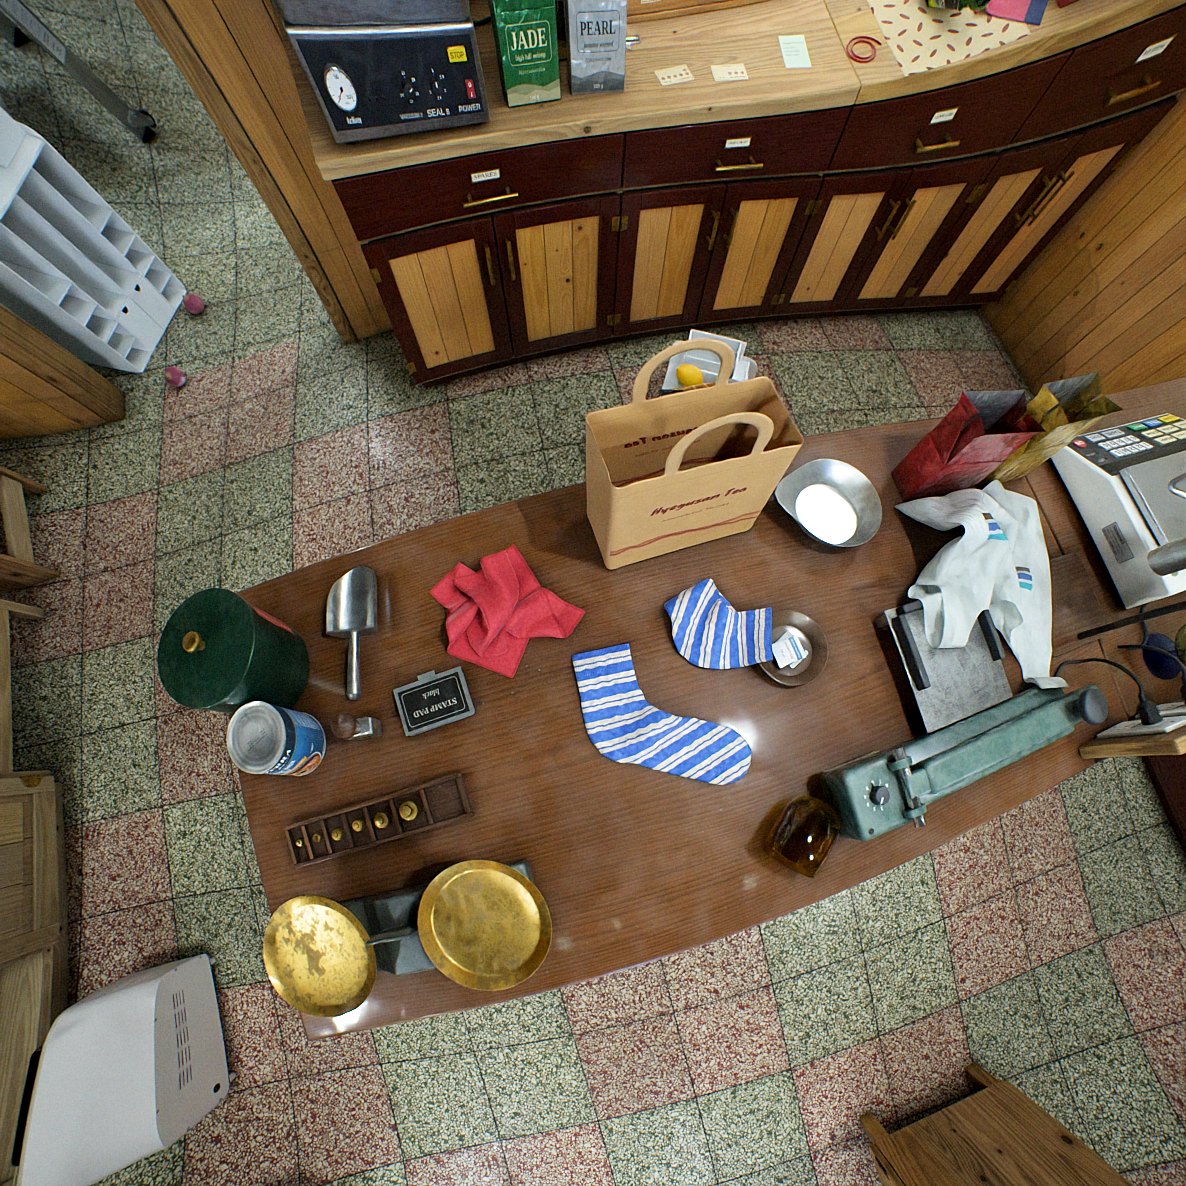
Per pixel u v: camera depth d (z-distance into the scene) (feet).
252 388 5.938
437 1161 4.321
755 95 3.491
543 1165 4.375
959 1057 4.790
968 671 2.413
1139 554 2.484
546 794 2.316
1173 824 5.419
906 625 2.361
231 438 5.771
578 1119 4.499
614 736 2.361
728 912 2.254
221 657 1.828
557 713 2.389
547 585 2.504
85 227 5.290
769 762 2.398
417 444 5.850
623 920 2.225
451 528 2.536
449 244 3.994
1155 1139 4.744
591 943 2.196
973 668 2.418
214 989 4.427
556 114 3.313
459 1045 4.592
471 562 2.506
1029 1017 4.908
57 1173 3.580
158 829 4.787
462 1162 4.334
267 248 6.465
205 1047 4.143
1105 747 2.321
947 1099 4.694
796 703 2.459
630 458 2.249
